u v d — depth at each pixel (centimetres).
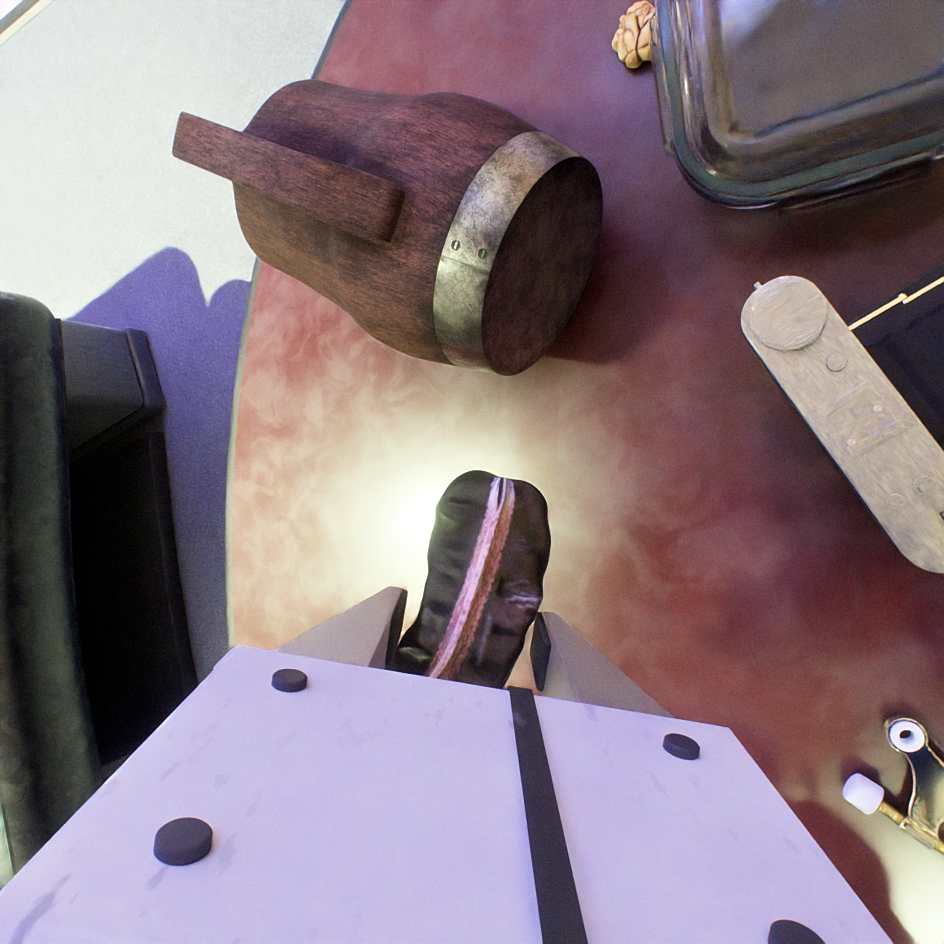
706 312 36.2
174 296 132.1
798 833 9.7
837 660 33.8
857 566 33.3
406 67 44.4
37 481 96.4
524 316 33.4
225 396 126.4
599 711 12.7
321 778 9.2
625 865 8.4
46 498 97.5
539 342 36.2
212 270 127.0
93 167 142.4
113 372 125.7
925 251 31.5
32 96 151.7
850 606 33.4
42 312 98.3
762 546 35.2
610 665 19.1
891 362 26.8
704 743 12.1
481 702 12.3
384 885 7.4
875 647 33.0
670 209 36.9
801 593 34.5
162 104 131.9
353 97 34.3
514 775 10.1
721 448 36.0
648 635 38.2
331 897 7.1
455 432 43.6
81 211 144.8
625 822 9.3
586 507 39.6
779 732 35.1
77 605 143.4
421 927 6.9
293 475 50.1
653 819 9.5
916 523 25.2
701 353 36.4
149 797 8.3
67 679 98.7
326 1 112.5
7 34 154.7
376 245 30.6
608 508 39.0
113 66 138.4
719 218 35.7
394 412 45.7
